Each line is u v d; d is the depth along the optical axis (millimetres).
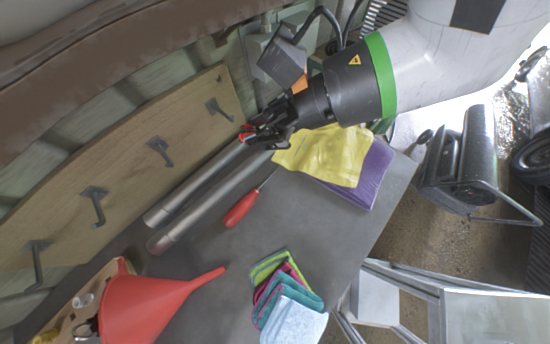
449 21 86
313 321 224
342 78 155
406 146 1407
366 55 141
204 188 351
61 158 171
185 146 304
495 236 1050
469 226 1089
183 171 344
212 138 348
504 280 913
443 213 1137
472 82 117
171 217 322
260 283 264
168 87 227
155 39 52
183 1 50
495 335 244
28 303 216
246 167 335
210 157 387
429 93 135
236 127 387
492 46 84
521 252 986
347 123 189
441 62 114
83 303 209
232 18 67
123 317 167
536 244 1001
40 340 175
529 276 916
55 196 173
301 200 341
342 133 380
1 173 123
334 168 355
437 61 115
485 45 85
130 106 206
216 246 299
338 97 164
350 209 332
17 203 145
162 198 340
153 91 214
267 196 344
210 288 268
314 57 424
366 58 141
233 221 299
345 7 412
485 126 929
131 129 208
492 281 917
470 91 129
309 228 315
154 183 301
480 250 1012
